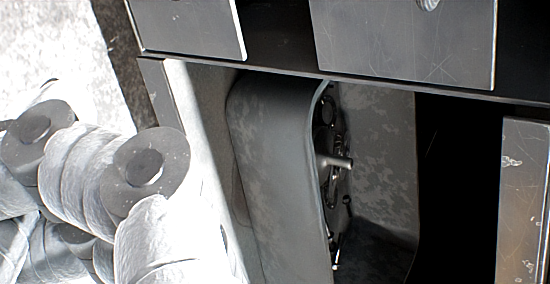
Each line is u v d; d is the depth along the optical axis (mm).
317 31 394
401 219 967
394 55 366
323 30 390
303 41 465
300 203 600
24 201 134
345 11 370
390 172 923
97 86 579
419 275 1161
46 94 167
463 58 337
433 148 1466
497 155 1382
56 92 168
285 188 606
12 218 147
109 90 594
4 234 143
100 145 122
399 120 859
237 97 605
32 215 153
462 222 1243
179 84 547
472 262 1152
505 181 354
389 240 984
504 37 388
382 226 995
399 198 943
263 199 650
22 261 151
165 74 531
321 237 594
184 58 503
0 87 484
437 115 1501
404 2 340
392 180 930
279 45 471
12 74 493
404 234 976
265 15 529
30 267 154
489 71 331
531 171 338
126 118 621
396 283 913
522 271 386
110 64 590
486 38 321
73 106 169
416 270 1173
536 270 378
